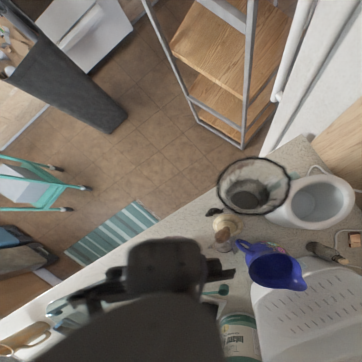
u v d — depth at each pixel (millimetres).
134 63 964
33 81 649
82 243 1347
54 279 1440
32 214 1292
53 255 1381
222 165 1117
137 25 910
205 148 1089
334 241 320
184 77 974
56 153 1140
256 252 236
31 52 579
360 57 148
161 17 895
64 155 1142
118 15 801
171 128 1061
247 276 354
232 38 557
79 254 1381
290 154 276
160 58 951
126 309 51
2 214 1303
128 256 75
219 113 809
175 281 86
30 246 1299
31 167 967
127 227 1285
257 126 981
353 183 260
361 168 224
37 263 1256
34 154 1149
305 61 190
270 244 251
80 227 1308
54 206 1263
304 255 332
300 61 194
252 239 327
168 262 84
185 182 1163
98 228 1299
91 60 902
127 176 1168
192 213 315
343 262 226
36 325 406
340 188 178
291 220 188
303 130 281
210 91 784
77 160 1149
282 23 540
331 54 171
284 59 234
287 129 327
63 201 1247
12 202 1268
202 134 1063
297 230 317
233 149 1083
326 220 190
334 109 207
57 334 435
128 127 1070
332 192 195
